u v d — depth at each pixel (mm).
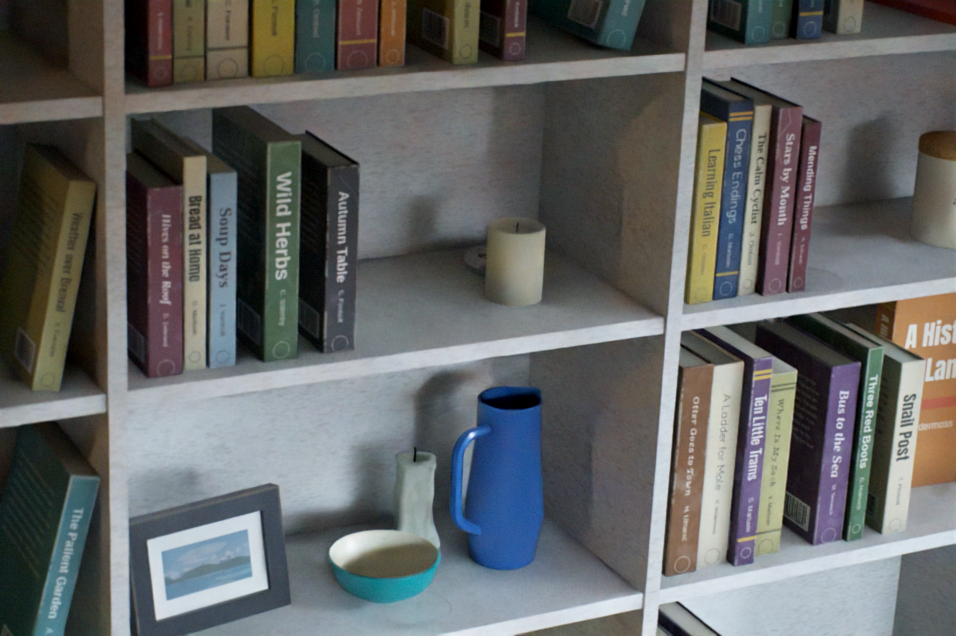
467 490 2405
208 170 2012
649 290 2286
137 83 1947
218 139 2125
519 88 2419
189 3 1933
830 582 2888
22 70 1972
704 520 2416
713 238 2289
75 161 1996
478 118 2407
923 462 2666
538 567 2419
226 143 2107
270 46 1981
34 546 2084
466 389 2516
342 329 2115
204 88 1942
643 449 2336
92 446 2055
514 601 2339
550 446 2524
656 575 2367
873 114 2666
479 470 2378
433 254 2422
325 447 2453
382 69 2042
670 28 2190
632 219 2300
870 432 2478
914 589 2916
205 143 2264
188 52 1948
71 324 2070
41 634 2064
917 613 2917
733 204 2290
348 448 2467
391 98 2349
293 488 2450
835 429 2460
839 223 2608
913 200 2556
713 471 2399
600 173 2348
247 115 2104
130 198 2017
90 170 1958
